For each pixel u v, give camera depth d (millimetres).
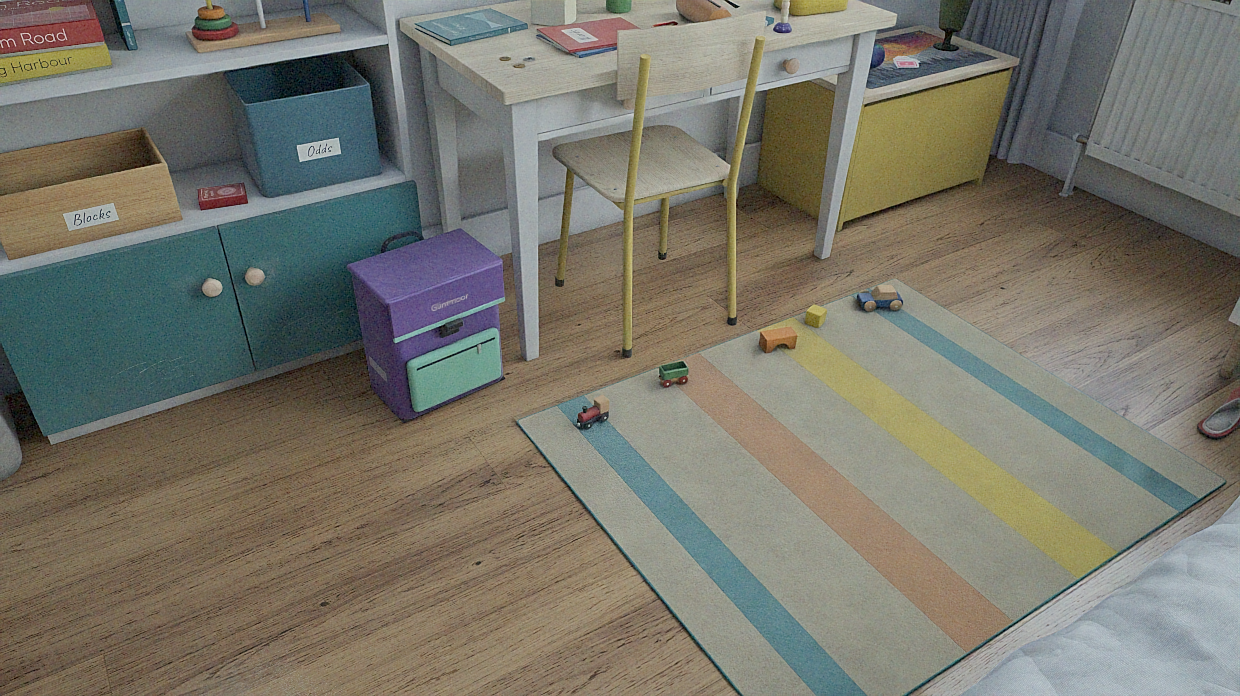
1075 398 2090
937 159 2803
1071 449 1948
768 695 1457
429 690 1459
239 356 1960
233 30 1716
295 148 1845
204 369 1931
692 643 1540
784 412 2029
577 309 2358
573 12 2077
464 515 1767
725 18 1854
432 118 2189
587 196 2630
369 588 1620
